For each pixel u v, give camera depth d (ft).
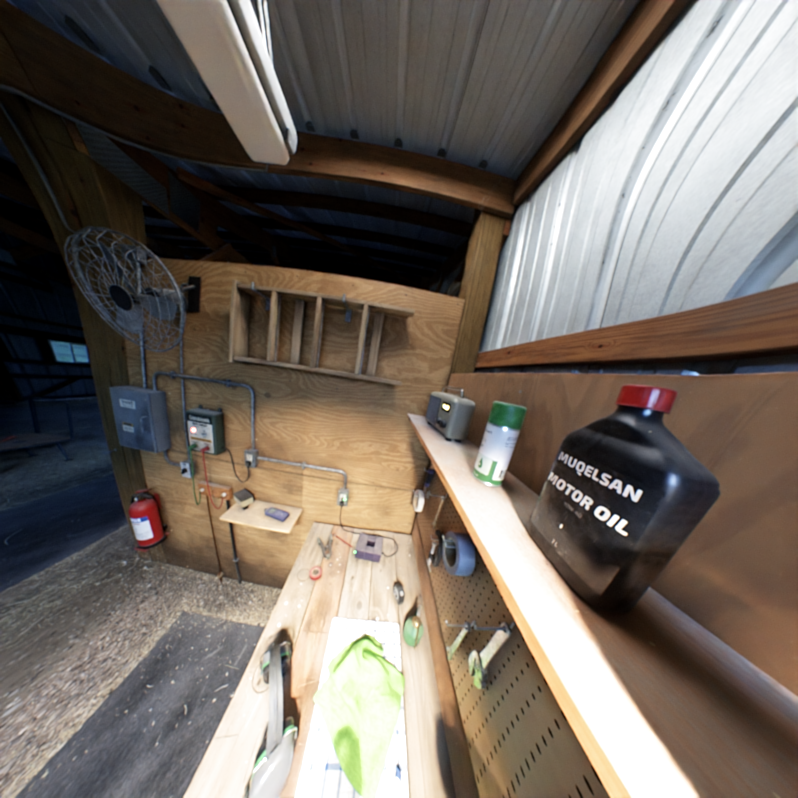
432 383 3.407
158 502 3.877
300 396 3.404
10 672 2.810
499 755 0.914
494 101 1.835
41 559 3.959
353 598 2.553
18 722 2.529
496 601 1.205
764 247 0.750
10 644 3.009
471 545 1.597
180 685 2.728
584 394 0.956
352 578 2.847
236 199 3.874
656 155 1.108
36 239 5.453
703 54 1.104
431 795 1.247
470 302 3.094
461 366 3.345
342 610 2.372
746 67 0.943
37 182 2.488
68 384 13.148
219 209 4.238
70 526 4.666
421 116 2.058
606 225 1.341
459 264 5.134
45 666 2.828
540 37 1.548
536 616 0.454
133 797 2.178
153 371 3.203
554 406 1.146
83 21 2.091
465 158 2.487
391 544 3.635
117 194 2.629
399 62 1.723
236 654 3.175
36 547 4.157
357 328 3.160
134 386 3.246
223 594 4.125
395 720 1.451
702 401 0.526
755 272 0.758
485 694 1.069
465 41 1.574
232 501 3.905
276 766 1.116
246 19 0.670
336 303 2.874
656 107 1.177
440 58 1.646
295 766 1.251
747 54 0.954
